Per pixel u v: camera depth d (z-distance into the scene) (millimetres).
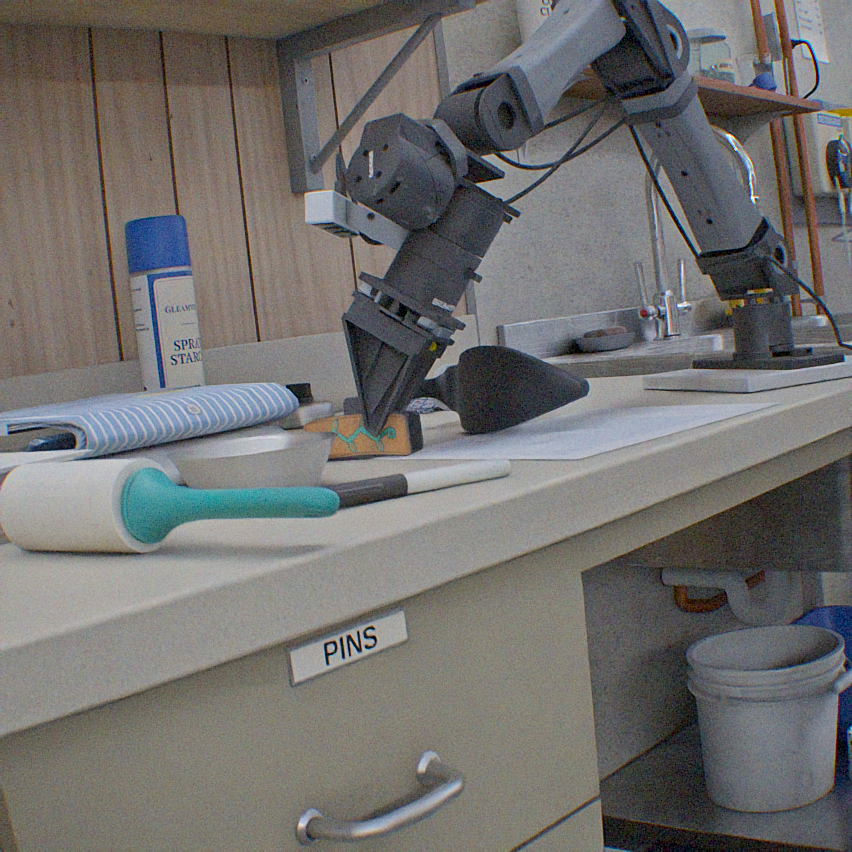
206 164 1442
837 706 1802
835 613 2299
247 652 592
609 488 826
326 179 1591
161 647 553
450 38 1784
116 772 571
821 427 1094
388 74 1424
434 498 761
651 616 2160
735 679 1749
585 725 864
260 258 1505
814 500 1591
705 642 1924
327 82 1594
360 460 1010
